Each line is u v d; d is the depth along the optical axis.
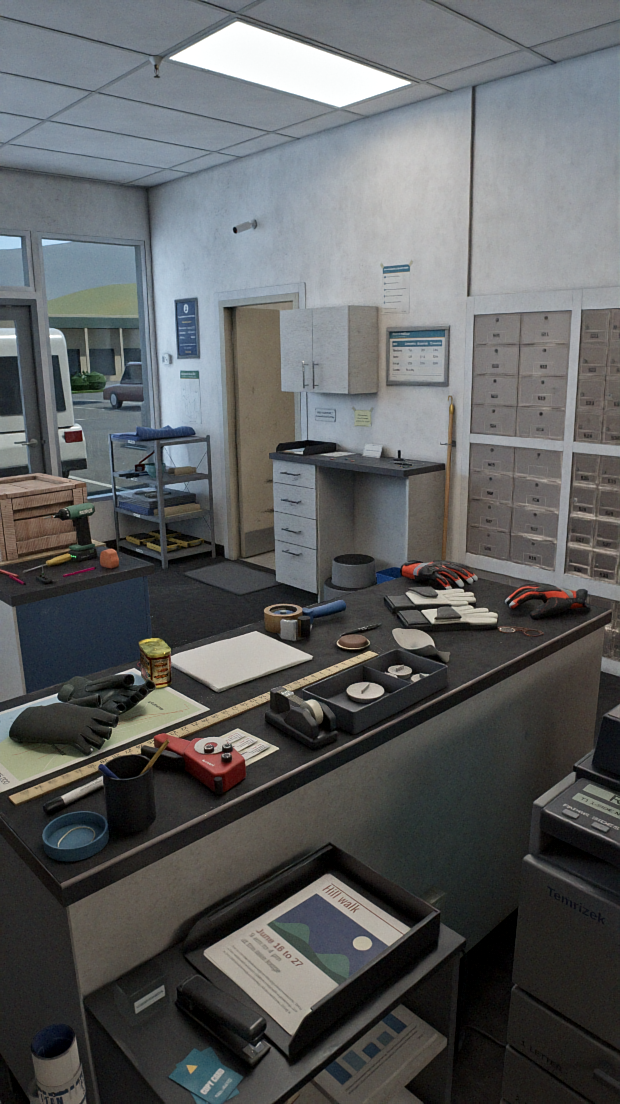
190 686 1.688
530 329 3.871
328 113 4.267
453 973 1.221
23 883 1.219
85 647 2.771
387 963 1.120
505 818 1.951
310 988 1.107
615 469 3.676
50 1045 0.946
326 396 5.048
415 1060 1.218
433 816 1.704
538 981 1.222
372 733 1.469
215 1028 1.040
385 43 3.286
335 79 3.722
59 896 1.055
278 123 4.453
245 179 5.235
